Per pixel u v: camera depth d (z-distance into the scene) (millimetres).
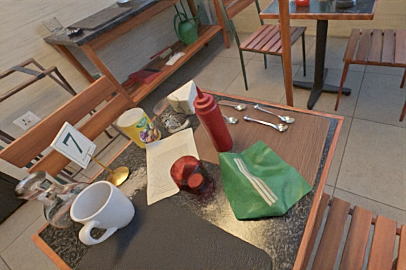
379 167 1251
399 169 1222
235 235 427
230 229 437
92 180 594
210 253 409
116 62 1885
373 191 1164
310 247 644
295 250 391
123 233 467
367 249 991
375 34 1402
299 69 2069
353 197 1162
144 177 566
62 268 444
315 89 1747
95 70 1753
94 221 401
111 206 417
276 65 2189
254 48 1566
